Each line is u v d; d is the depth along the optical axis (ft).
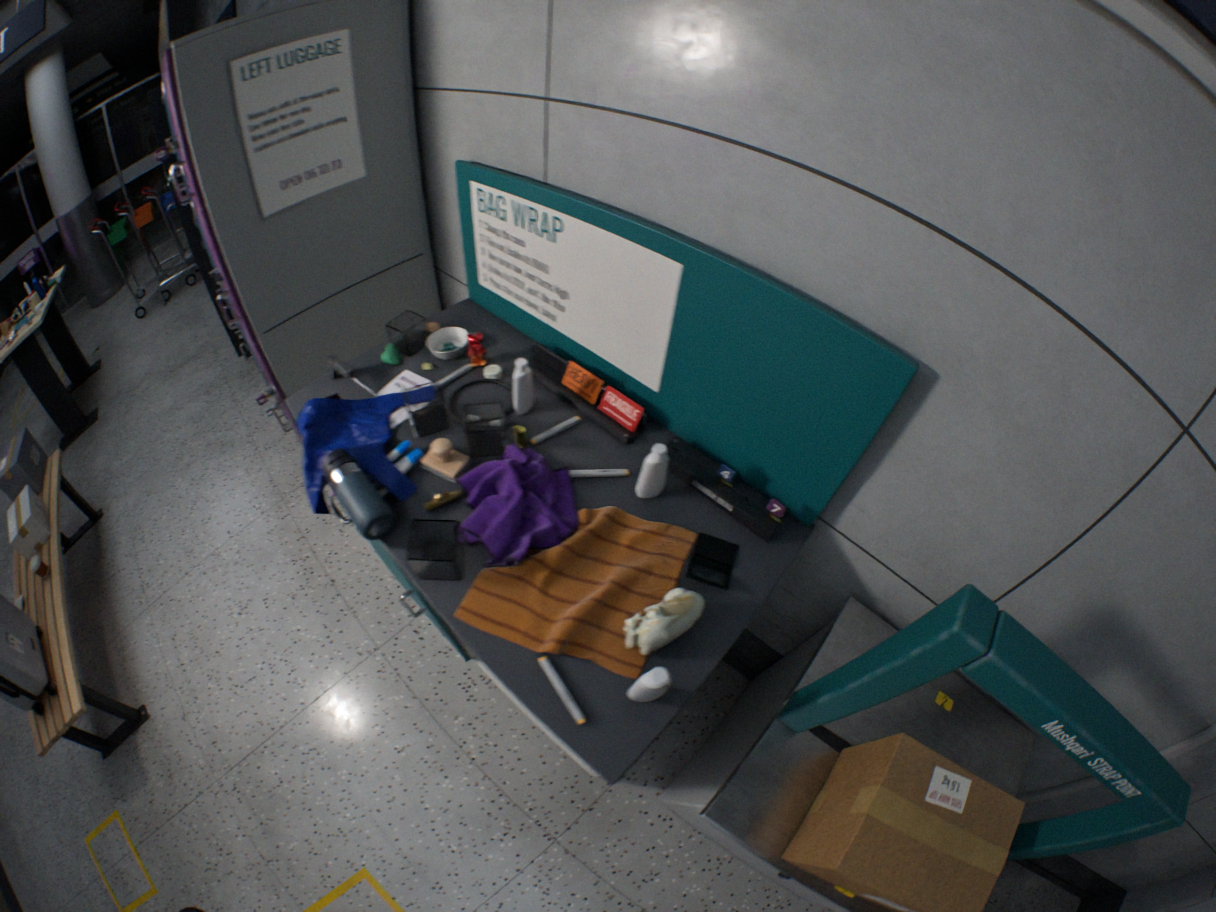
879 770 1.761
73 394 6.897
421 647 4.939
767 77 1.600
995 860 1.264
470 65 2.610
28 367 4.328
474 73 2.641
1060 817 1.290
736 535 2.837
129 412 6.710
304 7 1.850
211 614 4.666
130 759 3.014
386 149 3.292
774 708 2.927
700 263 2.364
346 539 5.702
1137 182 0.734
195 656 4.249
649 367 3.117
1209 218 0.506
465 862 3.461
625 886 3.448
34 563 2.782
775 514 2.753
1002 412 1.717
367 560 5.552
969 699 2.481
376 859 3.296
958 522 2.183
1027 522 1.840
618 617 2.448
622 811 3.991
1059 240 1.145
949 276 1.603
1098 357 1.228
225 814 3.109
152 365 7.680
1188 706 1.056
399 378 3.478
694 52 1.718
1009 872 2.942
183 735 3.545
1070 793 2.106
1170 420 1.016
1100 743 0.853
